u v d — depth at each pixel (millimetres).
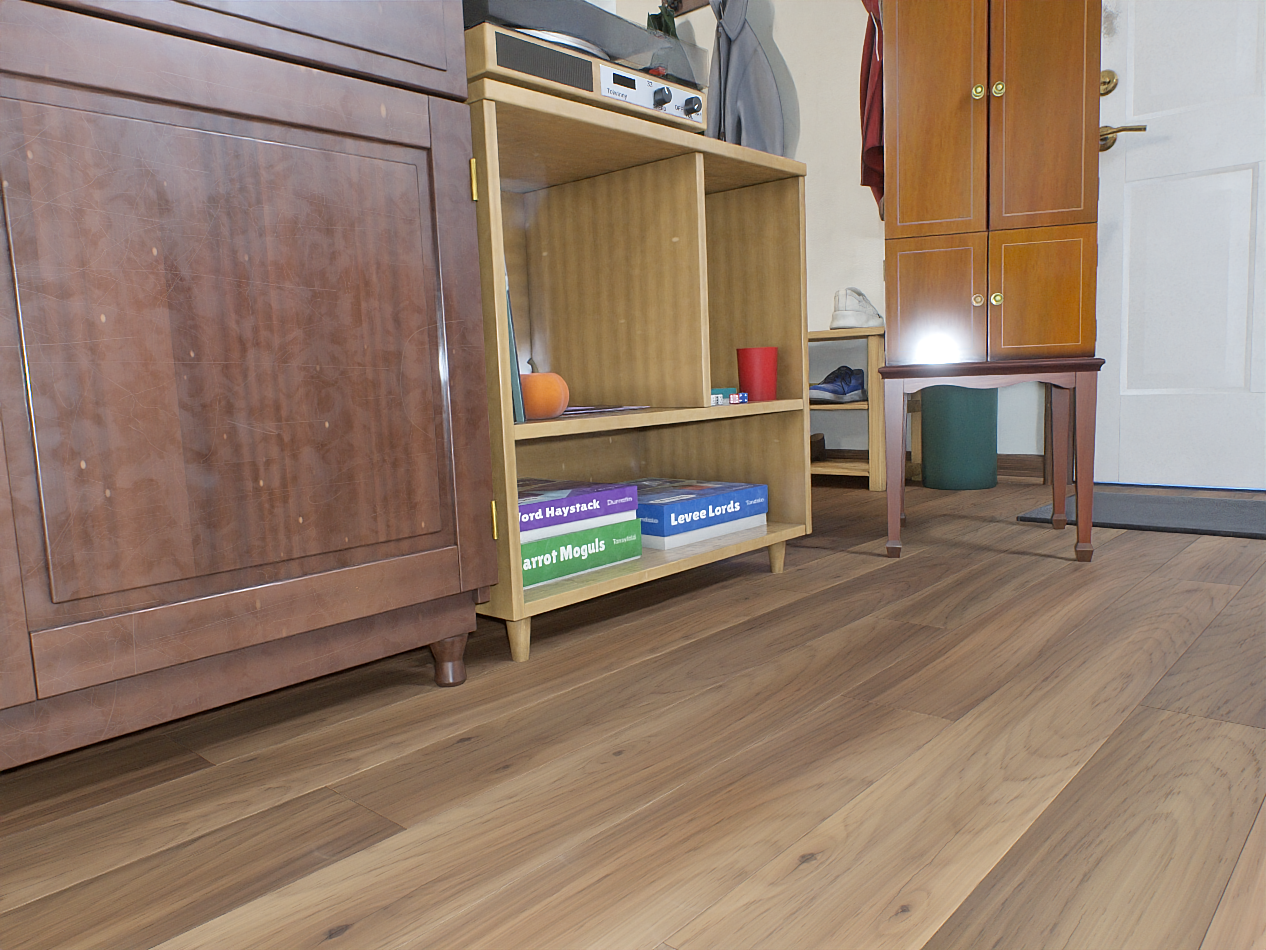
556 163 1371
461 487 1019
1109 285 2433
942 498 2404
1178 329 2340
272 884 671
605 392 1510
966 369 1612
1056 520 1905
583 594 1200
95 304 740
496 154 1055
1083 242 1541
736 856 682
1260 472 2257
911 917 598
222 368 818
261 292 841
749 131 2979
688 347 1383
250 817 777
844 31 2846
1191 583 1422
